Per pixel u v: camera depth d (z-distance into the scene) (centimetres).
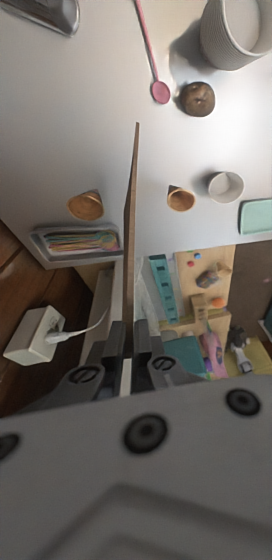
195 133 38.6
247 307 284.1
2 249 39.9
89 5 25.3
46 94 29.8
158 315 96.9
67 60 28.0
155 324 82.0
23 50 26.4
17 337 36.4
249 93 36.4
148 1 26.3
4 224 42.0
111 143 36.2
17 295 40.9
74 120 32.6
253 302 278.0
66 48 27.2
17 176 35.9
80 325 64.8
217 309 111.2
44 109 30.8
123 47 28.5
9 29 25.0
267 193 53.2
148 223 50.0
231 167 45.4
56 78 28.9
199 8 27.8
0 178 35.5
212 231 57.5
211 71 32.9
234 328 318.3
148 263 70.7
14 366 36.5
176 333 102.8
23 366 38.5
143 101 33.3
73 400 5.6
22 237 44.0
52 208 41.4
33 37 25.9
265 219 59.2
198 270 82.5
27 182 37.0
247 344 362.6
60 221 43.8
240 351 309.6
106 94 31.5
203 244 60.2
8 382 34.5
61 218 43.4
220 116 37.7
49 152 34.7
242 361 301.8
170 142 38.6
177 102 34.5
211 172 45.0
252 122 39.9
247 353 348.8
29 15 24.2
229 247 77.6
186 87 31.1
